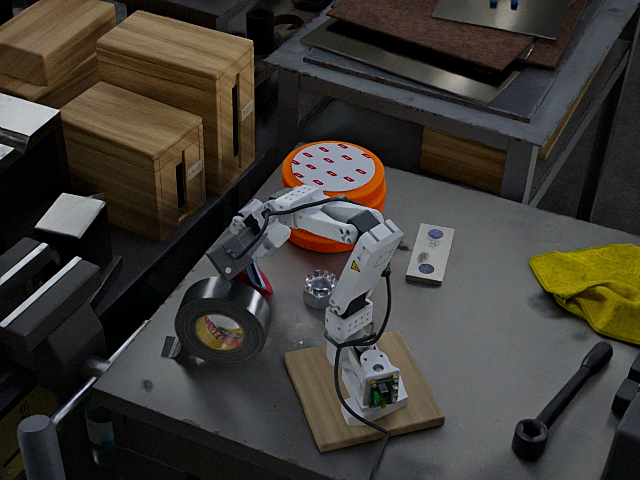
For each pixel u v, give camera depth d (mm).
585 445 1295
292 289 1498
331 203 1247
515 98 1779
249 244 1232
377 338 1275
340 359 1324
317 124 2057
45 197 1768
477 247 1584
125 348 1398
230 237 1289
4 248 1633
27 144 1610
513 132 1716
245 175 1886
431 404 1318
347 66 1845
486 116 1751
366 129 2048
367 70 1836
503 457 1277
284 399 1337
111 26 1883
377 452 1276
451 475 1253
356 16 1936
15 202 1765
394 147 2004
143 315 2158
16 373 1485
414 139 2027
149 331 1424
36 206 1758
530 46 1878
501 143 1754
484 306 1483
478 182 1901
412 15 1946
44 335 1356
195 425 1300
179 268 2464
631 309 1438
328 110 2097
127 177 1678
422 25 1917
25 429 543
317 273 1482
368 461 1265
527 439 1258
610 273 1540
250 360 1365
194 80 1702
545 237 1608
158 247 1722
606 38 1971
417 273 1519
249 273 1417
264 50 2271
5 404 1453
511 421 1321
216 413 1316
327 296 1457
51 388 1422
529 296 1503
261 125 2349
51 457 549
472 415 1327
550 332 1447
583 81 1848
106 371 1365
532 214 1651
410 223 1624
